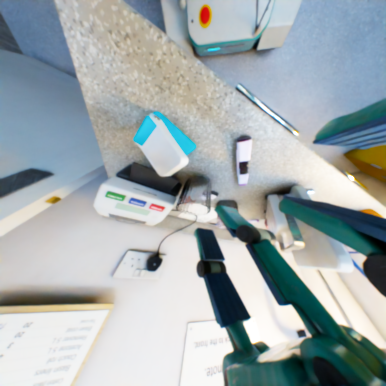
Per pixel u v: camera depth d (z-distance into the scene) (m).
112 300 0.283
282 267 0.052
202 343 0.302
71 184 0.253
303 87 0.601
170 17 0.398
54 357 0.197
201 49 0.442
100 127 0.160
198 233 0.120
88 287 0.279
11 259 0.256
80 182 0.275
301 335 0.430
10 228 0.186
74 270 0.287
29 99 0.374
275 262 0.054
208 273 0.083
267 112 0.186
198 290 0.380
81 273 0.289
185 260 0.424
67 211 0.360
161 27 0.488
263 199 0.288
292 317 0.467
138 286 0.320
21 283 0.242
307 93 0.620
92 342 0.223
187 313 0.330
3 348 0.184
